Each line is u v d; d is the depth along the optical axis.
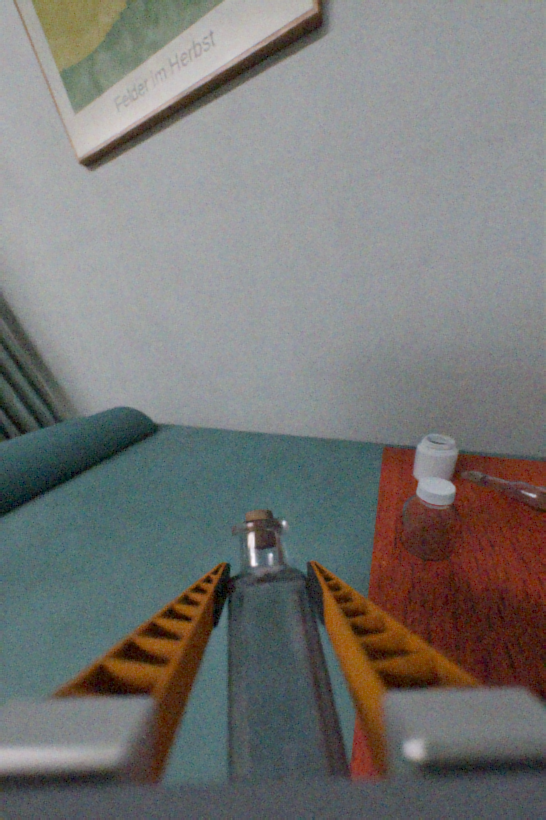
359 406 0.525
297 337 0.500
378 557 0.259
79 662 0.201
